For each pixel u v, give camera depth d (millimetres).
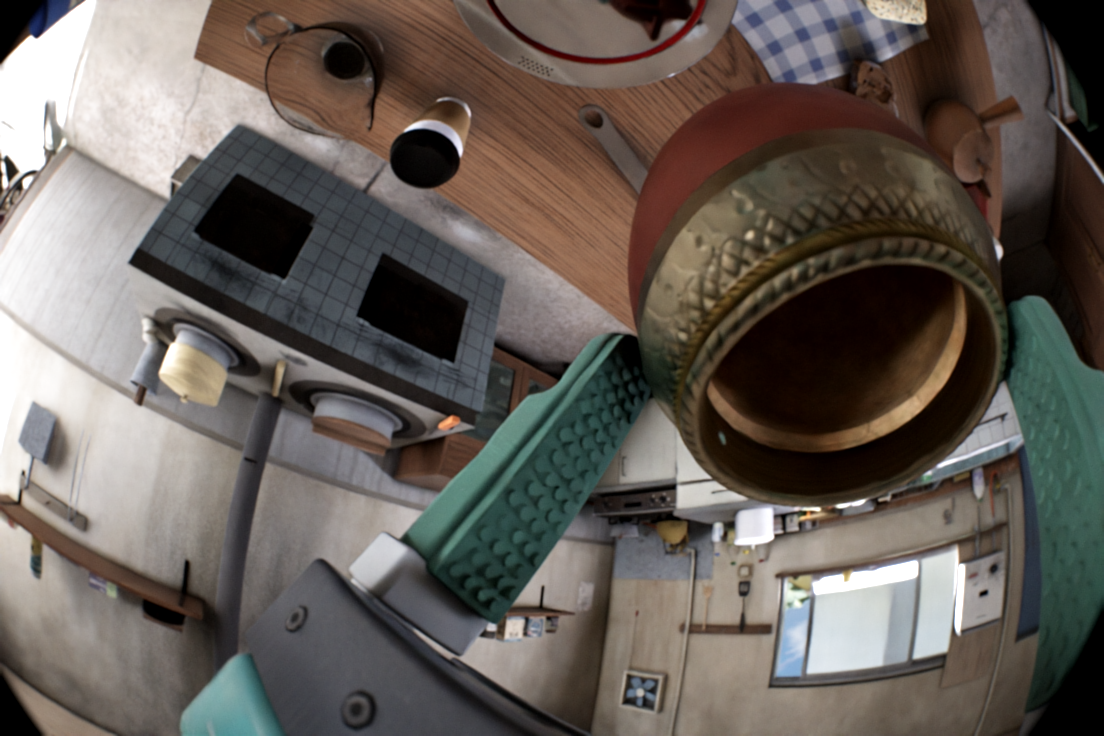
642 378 104
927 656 916
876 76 207
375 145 408
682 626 2122
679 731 1706
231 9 201
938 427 58
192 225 837
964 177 206
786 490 82
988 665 500
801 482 83
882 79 206
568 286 1715
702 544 2323
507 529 69
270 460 1452
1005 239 774
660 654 2130
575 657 2251
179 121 882
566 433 81
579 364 95
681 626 2127
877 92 223
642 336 79
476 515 66
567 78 241
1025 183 498
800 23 205
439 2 250
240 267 945
